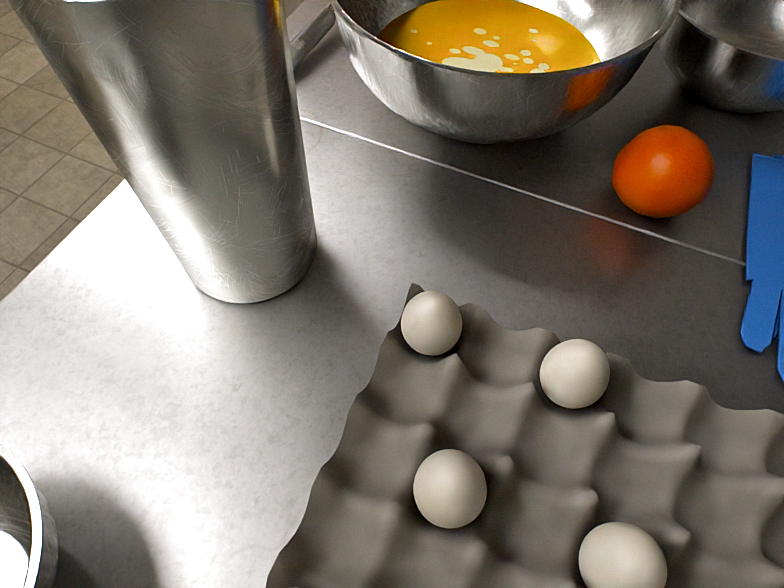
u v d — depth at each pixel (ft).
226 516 1.081
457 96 1.271
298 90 1.798
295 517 1.080
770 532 1.040
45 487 1.112
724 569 0.980
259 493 1.105
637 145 1.386
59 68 0.798
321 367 1.256
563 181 1.573
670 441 1.100
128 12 0.688
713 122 1.708
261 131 0.900
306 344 1.288
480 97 1.257
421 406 1.185
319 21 1.865
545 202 1.529
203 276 1.253
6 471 1.012
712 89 1.582
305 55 1.844
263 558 1.040
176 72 0.773
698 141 1.336
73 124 6.082
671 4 1.360
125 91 0.789
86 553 1.046
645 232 1.475
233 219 1.065
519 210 1.513
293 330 1.309
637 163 1.369
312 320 1.324
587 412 1.142
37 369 1.255
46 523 0.908
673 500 1.060
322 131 1.690
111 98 0.805
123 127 0.856
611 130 1.690
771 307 1.320
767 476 1.029
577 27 1.756
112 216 1.505
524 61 1.663
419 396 1.200
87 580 1.021
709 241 1.453
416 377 1.213
